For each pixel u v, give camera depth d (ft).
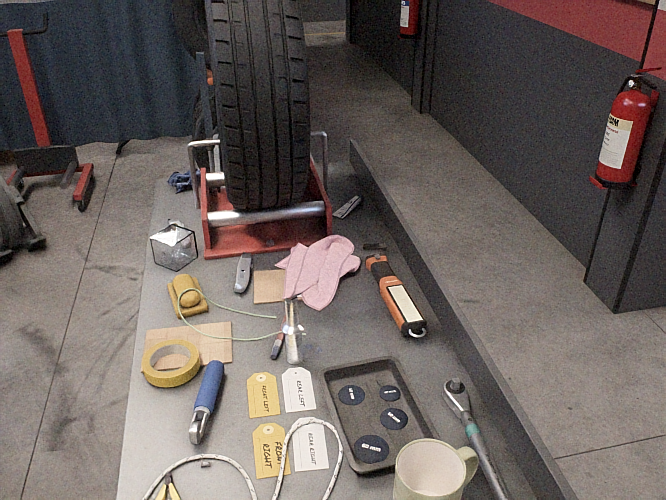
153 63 12.810
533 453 2.856
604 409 7.060
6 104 12.459
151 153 14.051
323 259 4.644
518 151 11.509
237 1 3.662
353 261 4.579
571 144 9.682
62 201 11.957
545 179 10.632
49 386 7.484
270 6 3.686
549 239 10.482
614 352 7.927
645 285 8.447
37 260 10.055
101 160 13.739
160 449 3.158
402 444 3.165
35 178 12.941
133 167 13.362
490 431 3.243
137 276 9.614
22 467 6.407
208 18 3.707
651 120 7.357
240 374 3.649
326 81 19.016
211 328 4.007
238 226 5.151
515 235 10.612
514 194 11.884
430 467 2.816
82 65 12.527
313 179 5.392
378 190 5.315
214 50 3.673
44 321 8.624
